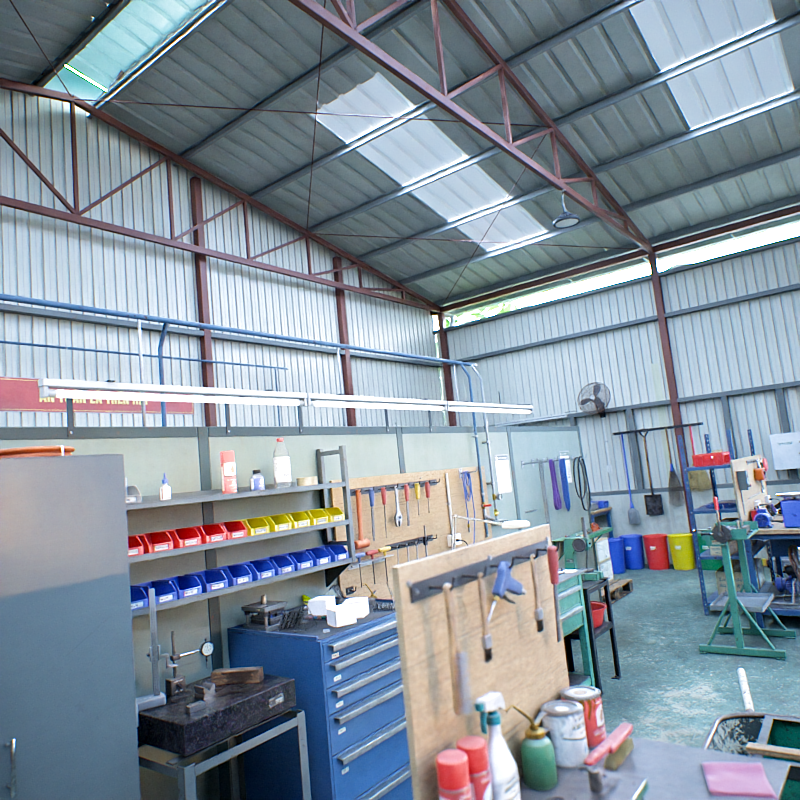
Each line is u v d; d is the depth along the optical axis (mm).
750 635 5438
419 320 11581
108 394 2364
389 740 2839
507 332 11008
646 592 7493
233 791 2711
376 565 3816
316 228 9323
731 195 8403
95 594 2080
